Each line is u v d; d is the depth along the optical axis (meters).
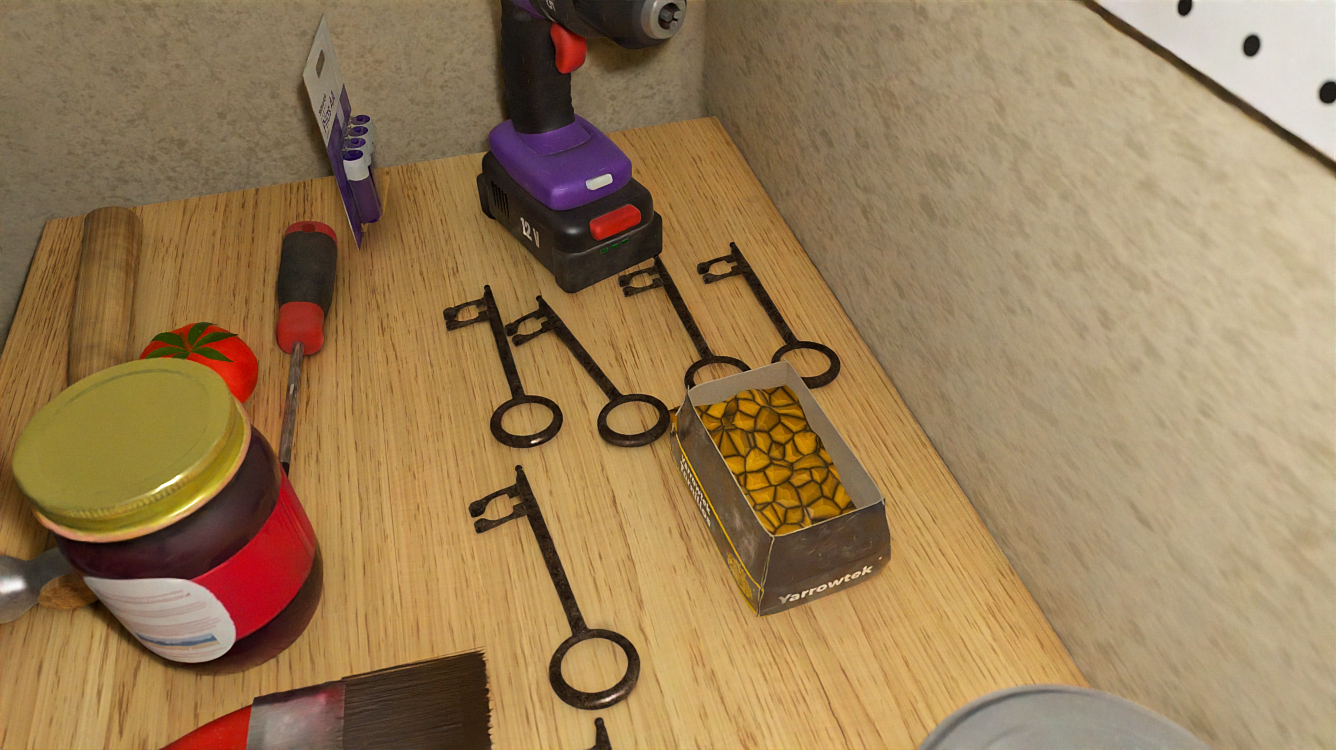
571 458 0.471
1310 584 0.268
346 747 0.349
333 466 0.467
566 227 0.539
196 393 0.328
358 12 0.643
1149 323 0.310
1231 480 0.289
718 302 0.558
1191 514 0.309
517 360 0.522
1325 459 0.254
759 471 0.444
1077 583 0.382
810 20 0.521
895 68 0.439
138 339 0.536
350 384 0.509
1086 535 0.369
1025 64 0.344
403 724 0.357
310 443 0.478
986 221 0.391
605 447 0.476
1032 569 0.414
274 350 0.529
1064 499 0.379
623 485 0.458
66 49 0.606
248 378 0.481
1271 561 0.280
